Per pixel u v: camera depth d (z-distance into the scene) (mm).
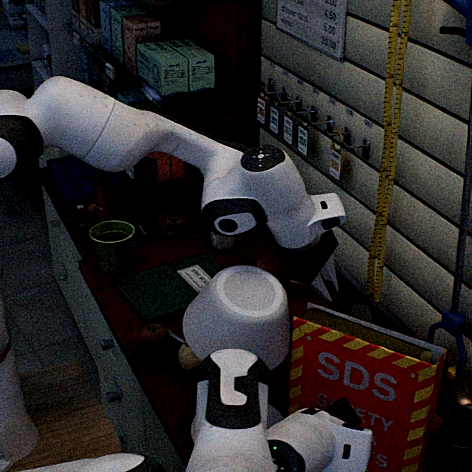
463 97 1325
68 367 1700
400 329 1711
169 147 1315
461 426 1295
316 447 968
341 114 1715
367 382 1296
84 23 2722
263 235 2198
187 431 1513
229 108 2290
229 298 1288
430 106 1417
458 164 1378
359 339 1268
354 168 1713
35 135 1132
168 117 1298
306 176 1931
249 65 2061
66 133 1157
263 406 1013
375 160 1628
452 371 1449
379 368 1269
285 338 1338
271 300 1304
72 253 2856
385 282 1691
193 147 1322
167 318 1841
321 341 1313
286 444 933
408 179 1532
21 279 3571
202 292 1340
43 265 3681
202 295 1329
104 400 2284
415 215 1535
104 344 1941
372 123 1608
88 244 2625
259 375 989
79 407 1586
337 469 1048
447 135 1389
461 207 1330
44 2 3303
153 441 1774
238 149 1343
